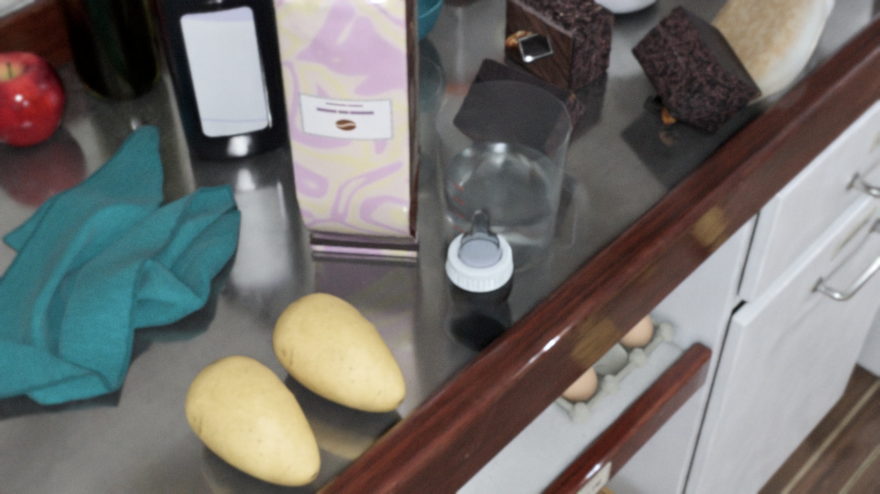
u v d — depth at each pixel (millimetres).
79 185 967
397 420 805
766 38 998
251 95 942
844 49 1031
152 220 911
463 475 800
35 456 787
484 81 952
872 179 1273
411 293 887
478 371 784
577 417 1164
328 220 855
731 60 985
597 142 1007
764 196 989
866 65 1021
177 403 816
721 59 965
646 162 989
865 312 1631
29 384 812
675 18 991
